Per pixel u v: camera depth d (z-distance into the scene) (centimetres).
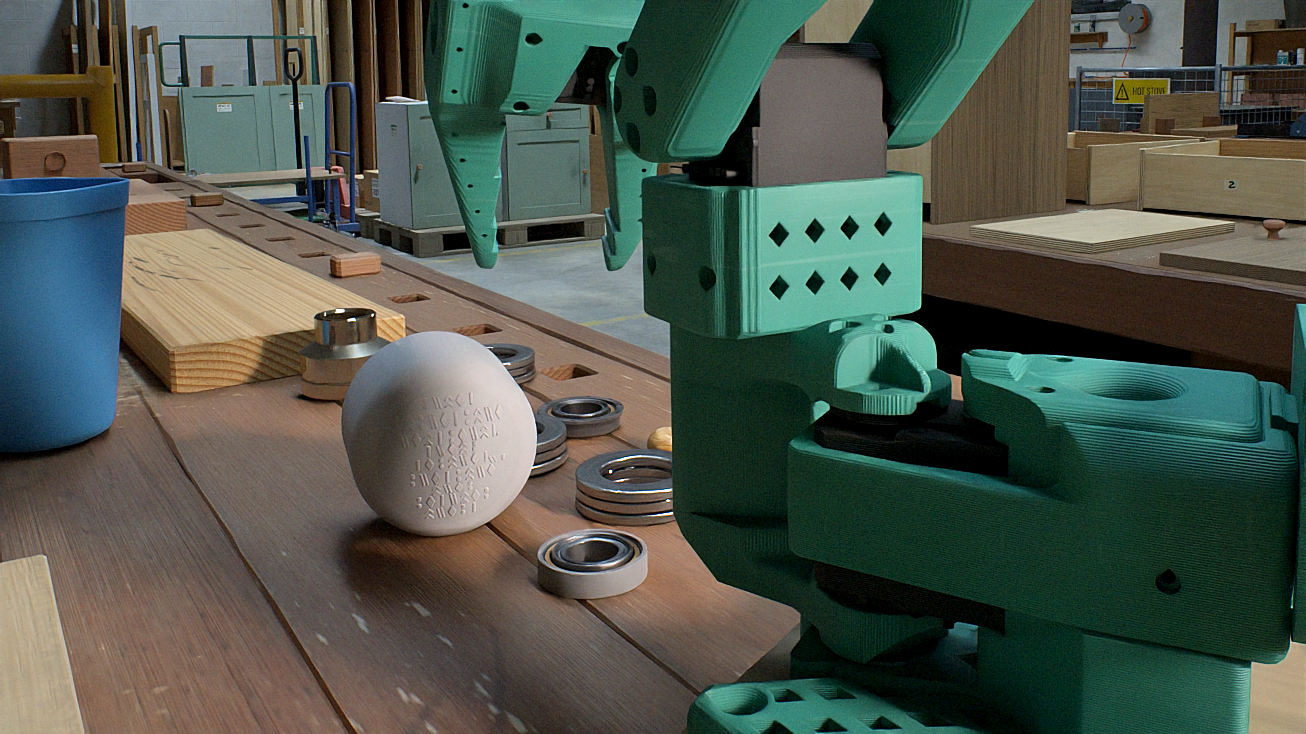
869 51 22.1
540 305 502.8
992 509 18.0
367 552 33.6
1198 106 439.1
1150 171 232.4
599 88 31.8
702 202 20.8
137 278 68.0
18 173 155.1
